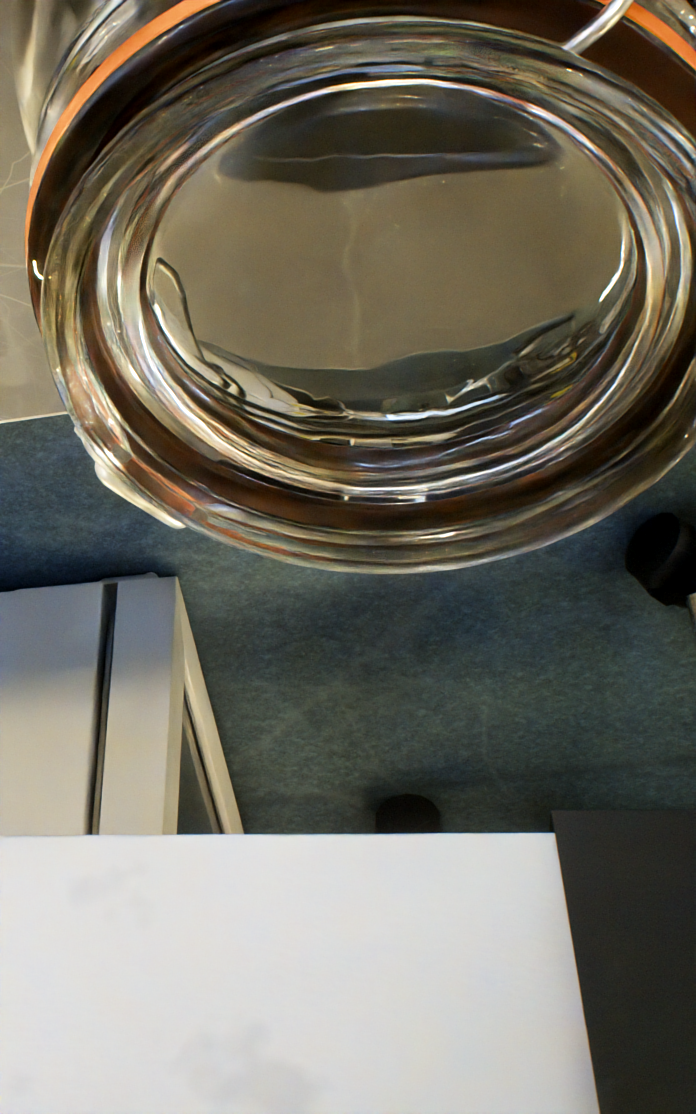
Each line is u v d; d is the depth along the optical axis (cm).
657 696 178.3
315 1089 9.5
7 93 43.8
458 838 11.4
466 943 10.5
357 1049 9.7
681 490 164.4
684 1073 8.9
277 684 180.9
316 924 10.7
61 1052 9.9
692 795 185.5
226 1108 9.4
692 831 11.1
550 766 184.5
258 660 179.3
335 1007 10.0
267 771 187.7
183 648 171.2
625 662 176.2
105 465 36.2
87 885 11.2
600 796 186.4
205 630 177.5
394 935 10.6
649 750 182.4
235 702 182.6
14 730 165.1
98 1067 9.7
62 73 34.4
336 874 11.1
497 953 10.4
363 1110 9.3
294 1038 9.8
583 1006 9.5
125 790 159.5
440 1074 9.5
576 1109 9.2
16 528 172.1
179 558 172.7
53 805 160.0
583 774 184.9
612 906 10.3
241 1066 9.7
